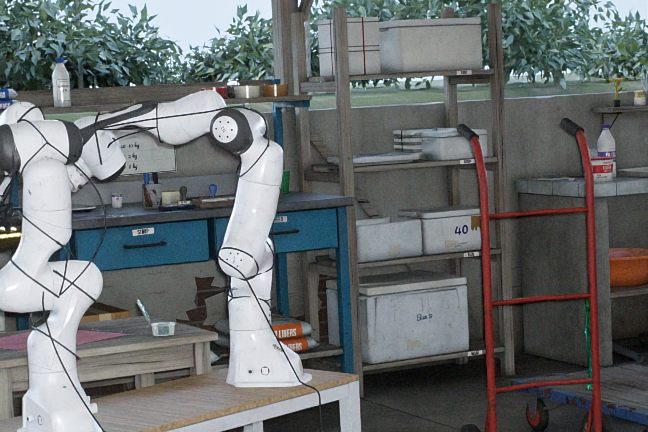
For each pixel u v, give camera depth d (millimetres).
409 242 7115
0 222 4006
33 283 3789
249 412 4097
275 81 7161
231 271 4248
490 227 7785
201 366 4607
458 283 7215
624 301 8167
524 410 6588
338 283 6724
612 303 7447
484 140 7233
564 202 7497
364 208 7446
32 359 3839
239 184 4313
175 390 4297
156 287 7032
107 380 6280
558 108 7923
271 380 4309
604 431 5492
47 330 3834
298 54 7202
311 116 7324
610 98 8060
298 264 7339
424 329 7145
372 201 7488
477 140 5331
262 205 4289
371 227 7015
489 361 5337
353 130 7424
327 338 7428
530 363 7610
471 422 6412
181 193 6666
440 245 7197
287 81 7285
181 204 6476
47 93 6731
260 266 4306
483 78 7312
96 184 6849
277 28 7290
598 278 7392
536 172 7885
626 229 8147
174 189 7008
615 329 8152
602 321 7415
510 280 7310
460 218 7232
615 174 7607
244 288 4355
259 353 4312
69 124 3855
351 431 4388
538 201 7677
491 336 5331
